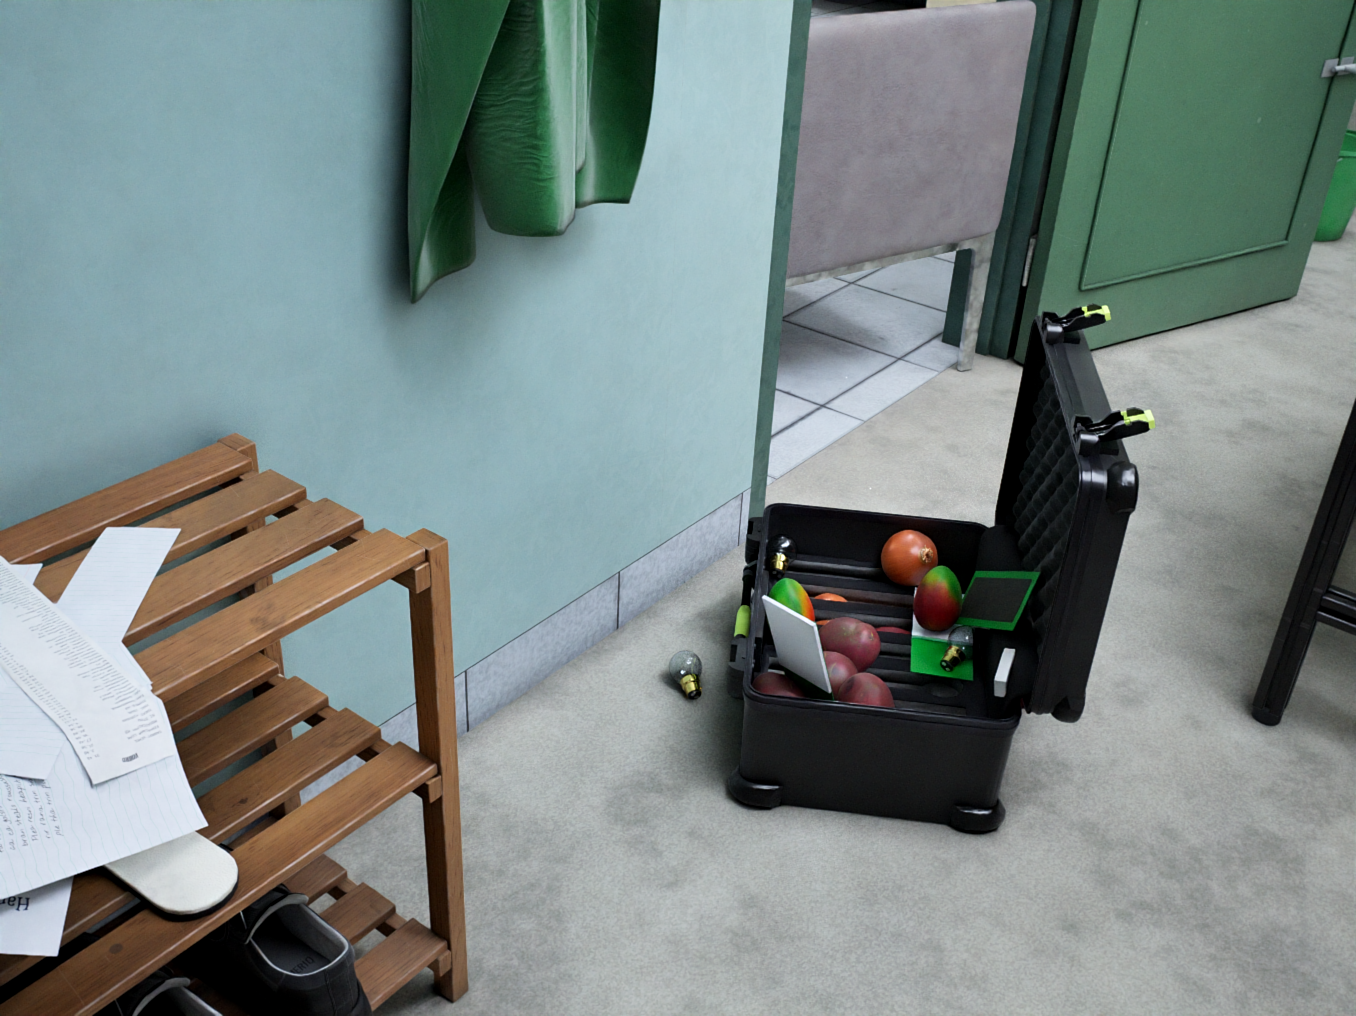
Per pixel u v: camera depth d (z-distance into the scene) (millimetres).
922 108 2360
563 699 1812
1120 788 1716
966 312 2715
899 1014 1401
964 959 1467
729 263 1854
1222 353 2935
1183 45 2611
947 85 2370
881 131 2328
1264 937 1515
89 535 1106
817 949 1469
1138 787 1719
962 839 1624
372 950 1325
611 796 1657
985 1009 1412
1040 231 2685
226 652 973
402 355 1414
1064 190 2617
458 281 1442
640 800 1654
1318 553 1713
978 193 2545
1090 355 1655
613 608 1927
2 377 1069
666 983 1420
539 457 1664
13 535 1090
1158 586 2125
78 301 1098
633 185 1516
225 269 1201
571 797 1652
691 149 1693
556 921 1484
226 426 1263
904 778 1613
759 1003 1404
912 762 1598
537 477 1675
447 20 1215
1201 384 2790
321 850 1133
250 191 1193
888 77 2284
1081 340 1693
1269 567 2190
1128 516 1403
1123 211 2742
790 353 2820
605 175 1502
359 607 1497
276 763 1211
